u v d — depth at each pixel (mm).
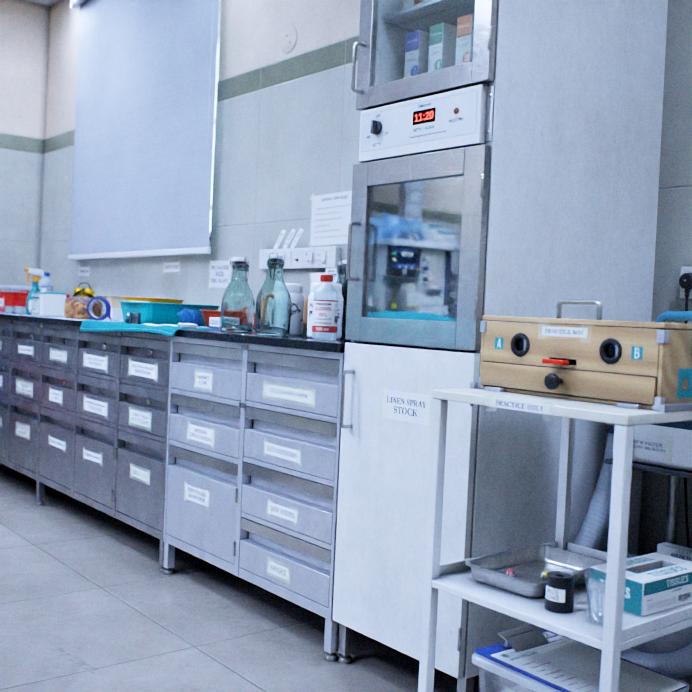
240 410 2696
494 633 2056
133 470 3245
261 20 4018
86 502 3567
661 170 2459
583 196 2177
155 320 3454
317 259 3612
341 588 2313
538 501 2130
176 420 3003
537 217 2071
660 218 2460
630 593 1568
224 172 4231
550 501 2159
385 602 2181
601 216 2227
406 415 2132
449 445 2022
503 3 1960
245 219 4083
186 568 3136
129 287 4994
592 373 1571
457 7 2188
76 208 5438
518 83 2005
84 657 2304
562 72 2101
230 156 4191
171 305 3485
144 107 4754
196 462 2896
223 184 4236
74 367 3675
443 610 2029
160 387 3096
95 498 3499
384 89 2211
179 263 4552
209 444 2834
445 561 2026
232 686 2170
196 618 2635
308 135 3721
